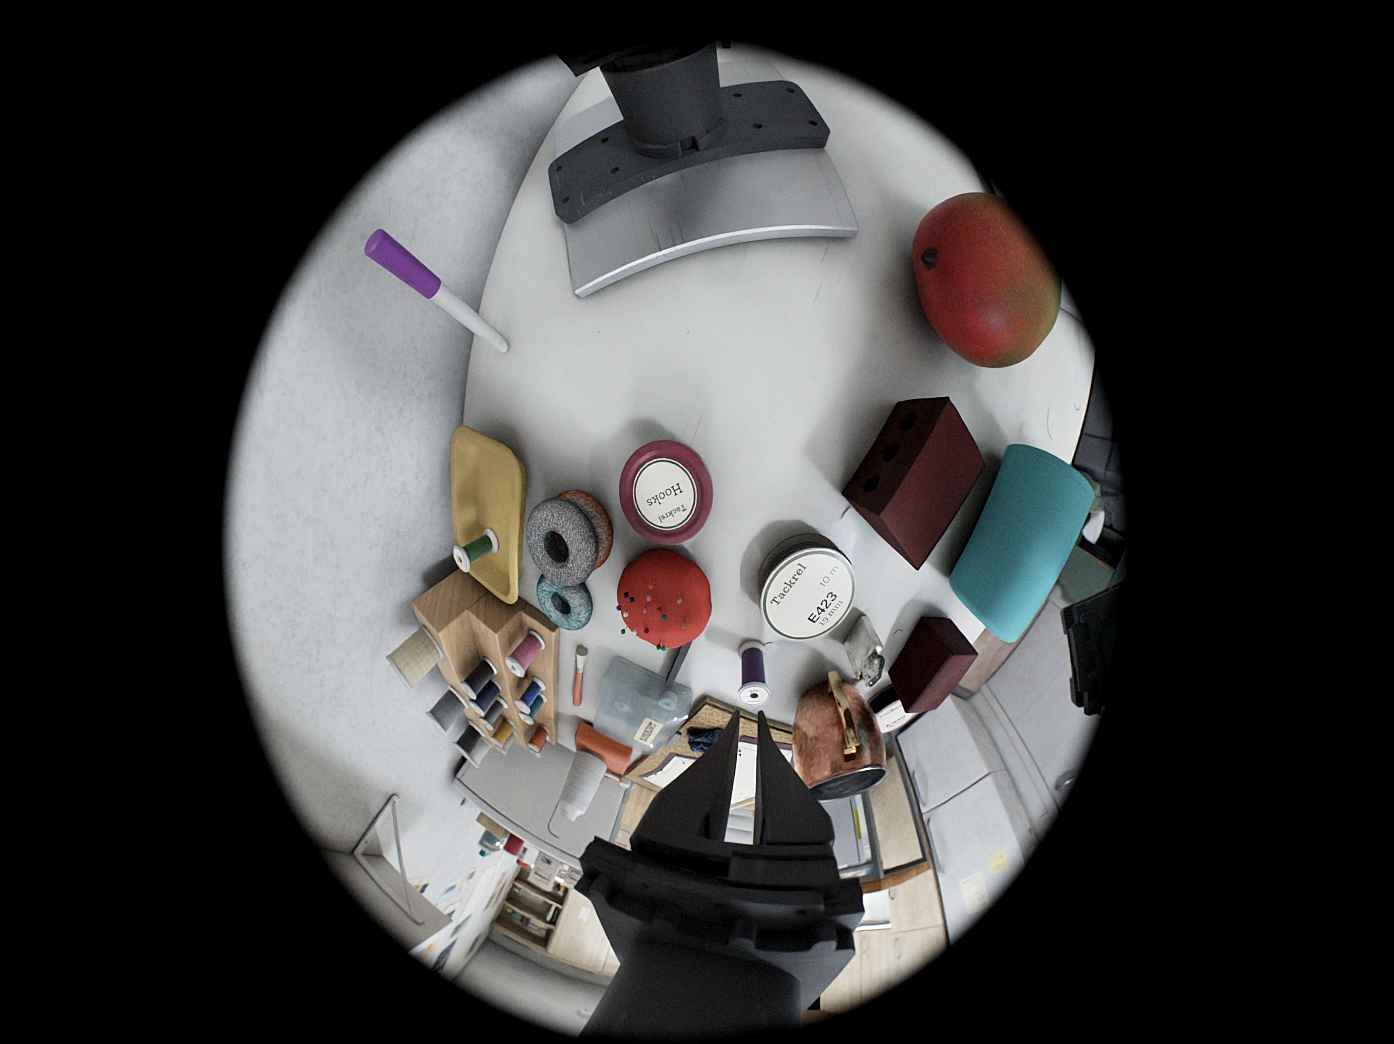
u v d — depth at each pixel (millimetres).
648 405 152
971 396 86
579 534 156
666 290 119
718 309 119
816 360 118
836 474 141
